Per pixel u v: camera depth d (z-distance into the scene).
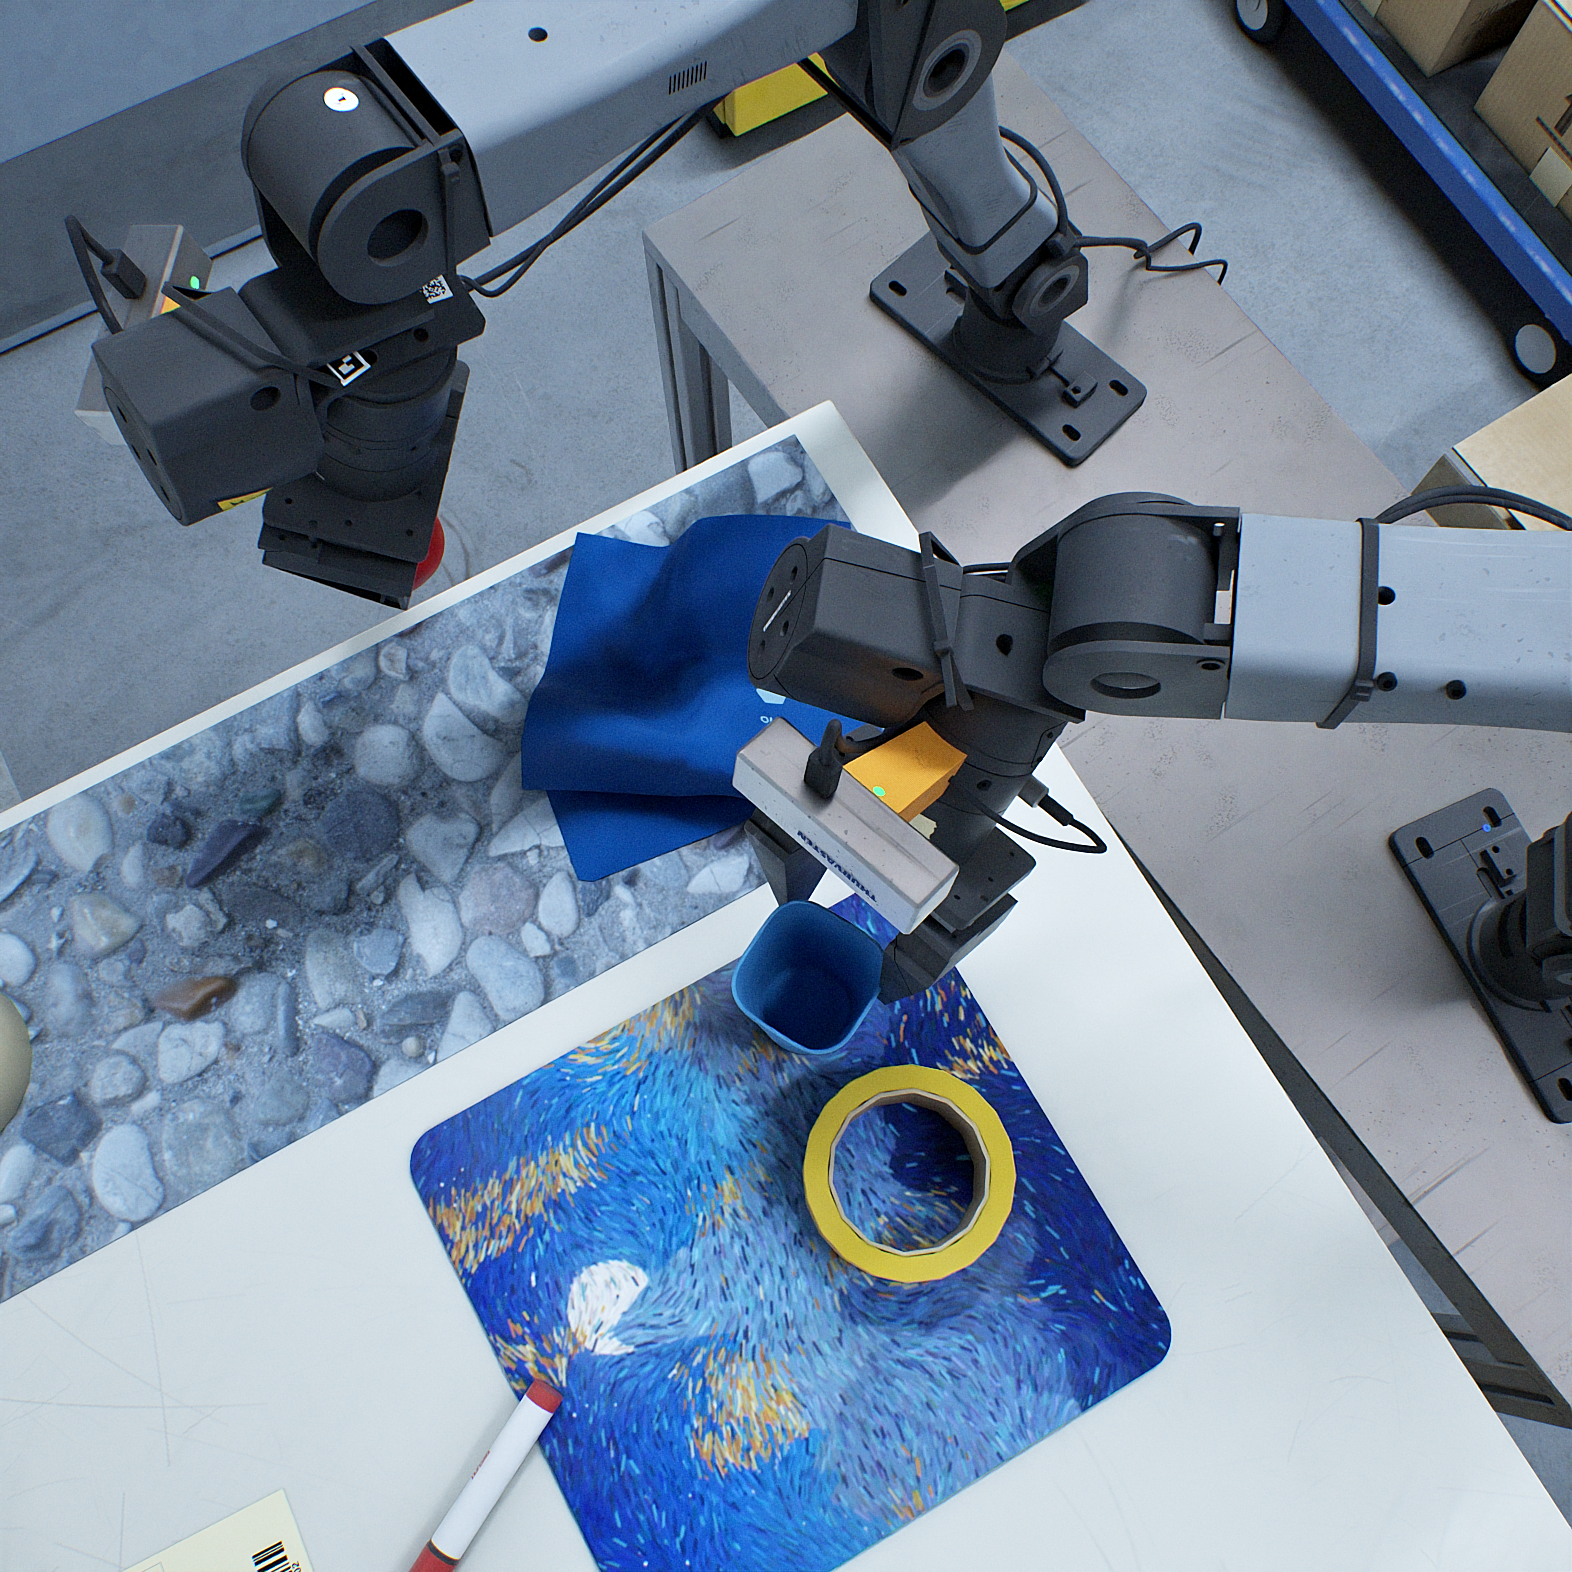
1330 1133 0.866
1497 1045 0.845
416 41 0.501
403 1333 0.737
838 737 0.510
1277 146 1.906
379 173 0.480
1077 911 0.799
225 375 0.525
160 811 0.815
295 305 0.542
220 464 0.543
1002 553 0.934
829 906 0.800
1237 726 0.901
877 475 0.875
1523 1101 0.835
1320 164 1.898
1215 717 0.519
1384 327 1.828
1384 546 0.477
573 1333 0.734
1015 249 0.807
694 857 0.807
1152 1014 0.782
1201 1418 0.725
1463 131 1.708
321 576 0.678
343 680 0.837
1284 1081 0.882
